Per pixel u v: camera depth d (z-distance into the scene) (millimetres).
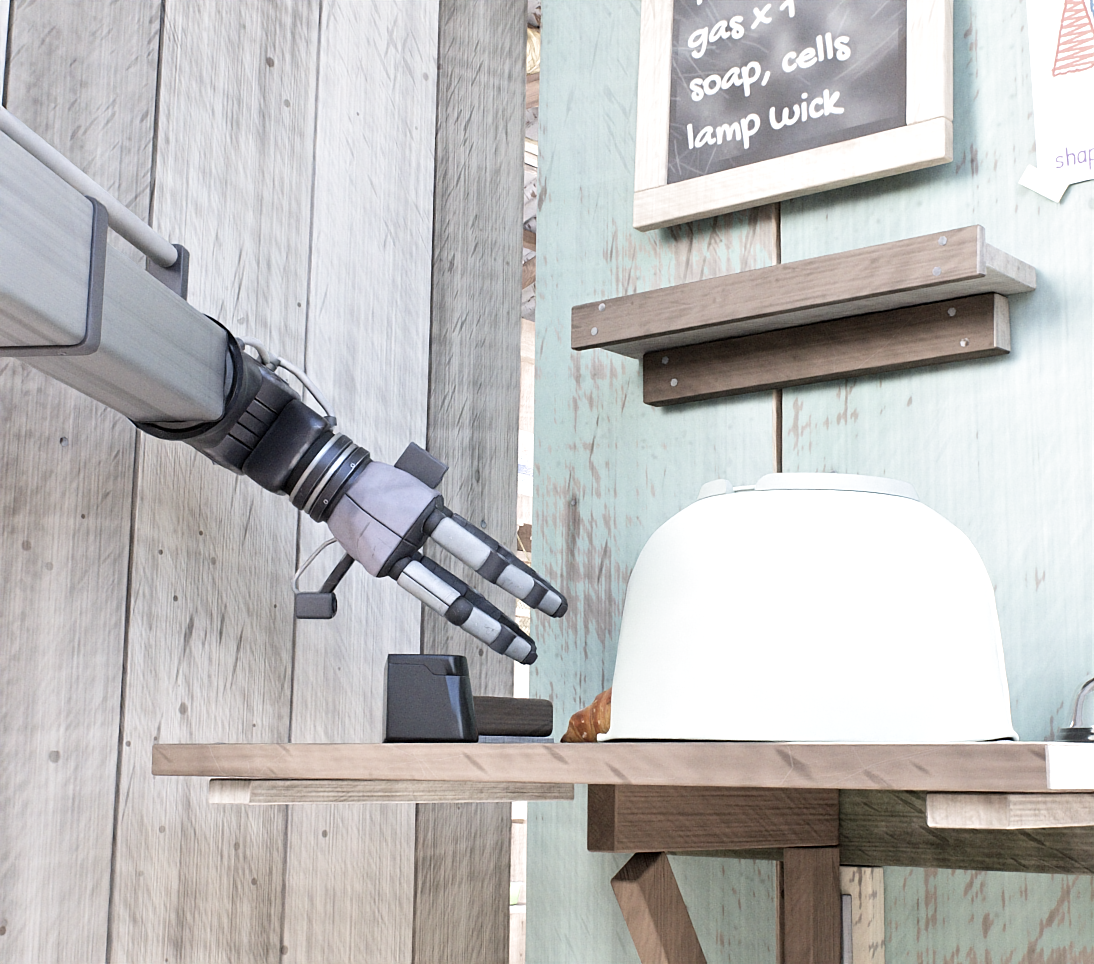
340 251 1400
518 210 1575
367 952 1346
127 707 1200
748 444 1397
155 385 996
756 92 1407
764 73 1406
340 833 1337
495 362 1530
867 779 787
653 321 1360
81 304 865
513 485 1532
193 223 1287
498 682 1491
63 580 1171
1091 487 1210
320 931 1312
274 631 1307
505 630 1163
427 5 1509
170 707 1227
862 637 896
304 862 1307
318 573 1347
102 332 910
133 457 1225
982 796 773
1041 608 1220
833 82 1360
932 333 1279
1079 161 1248
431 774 956
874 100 1333
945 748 765
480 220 1534
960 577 934
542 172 1581
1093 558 1201
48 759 1148
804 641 896
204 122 1305
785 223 1405
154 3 1280
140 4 1270
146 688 1213
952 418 1285
